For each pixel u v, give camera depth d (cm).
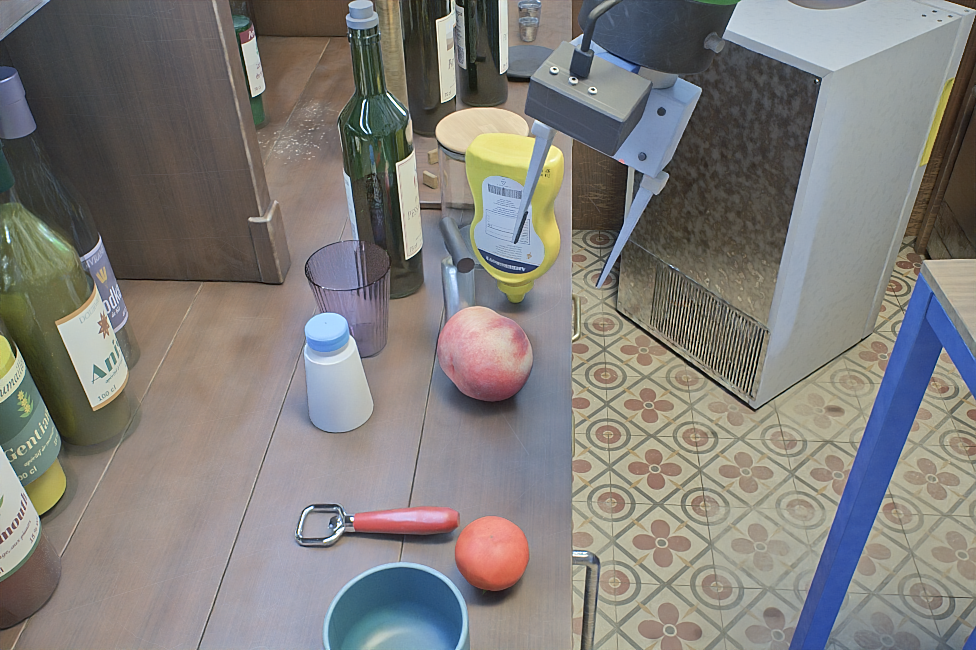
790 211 179.2
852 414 212.1
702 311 213.1
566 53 57.5
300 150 127.3
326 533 75.9
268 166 124.0
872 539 184.7
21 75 88.5
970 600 173.4
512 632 68.4
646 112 64.5
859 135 175.5
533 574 72.4
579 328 119.8
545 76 56.0
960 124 234.2
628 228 71.4
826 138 168.5
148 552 74.8
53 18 84.6
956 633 168.1
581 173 262.1
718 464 201.2
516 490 79.1
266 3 155.6
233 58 87.4
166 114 90.2
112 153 93.6
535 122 70.1
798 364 213.7
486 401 87.7
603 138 56.3
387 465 81.6
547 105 56.8
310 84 144.0
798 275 190.2
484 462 81.6
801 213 177.3
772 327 196.4
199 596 71.5
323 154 126.2
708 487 196.2
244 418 86.6
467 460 81.9
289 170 123.0
